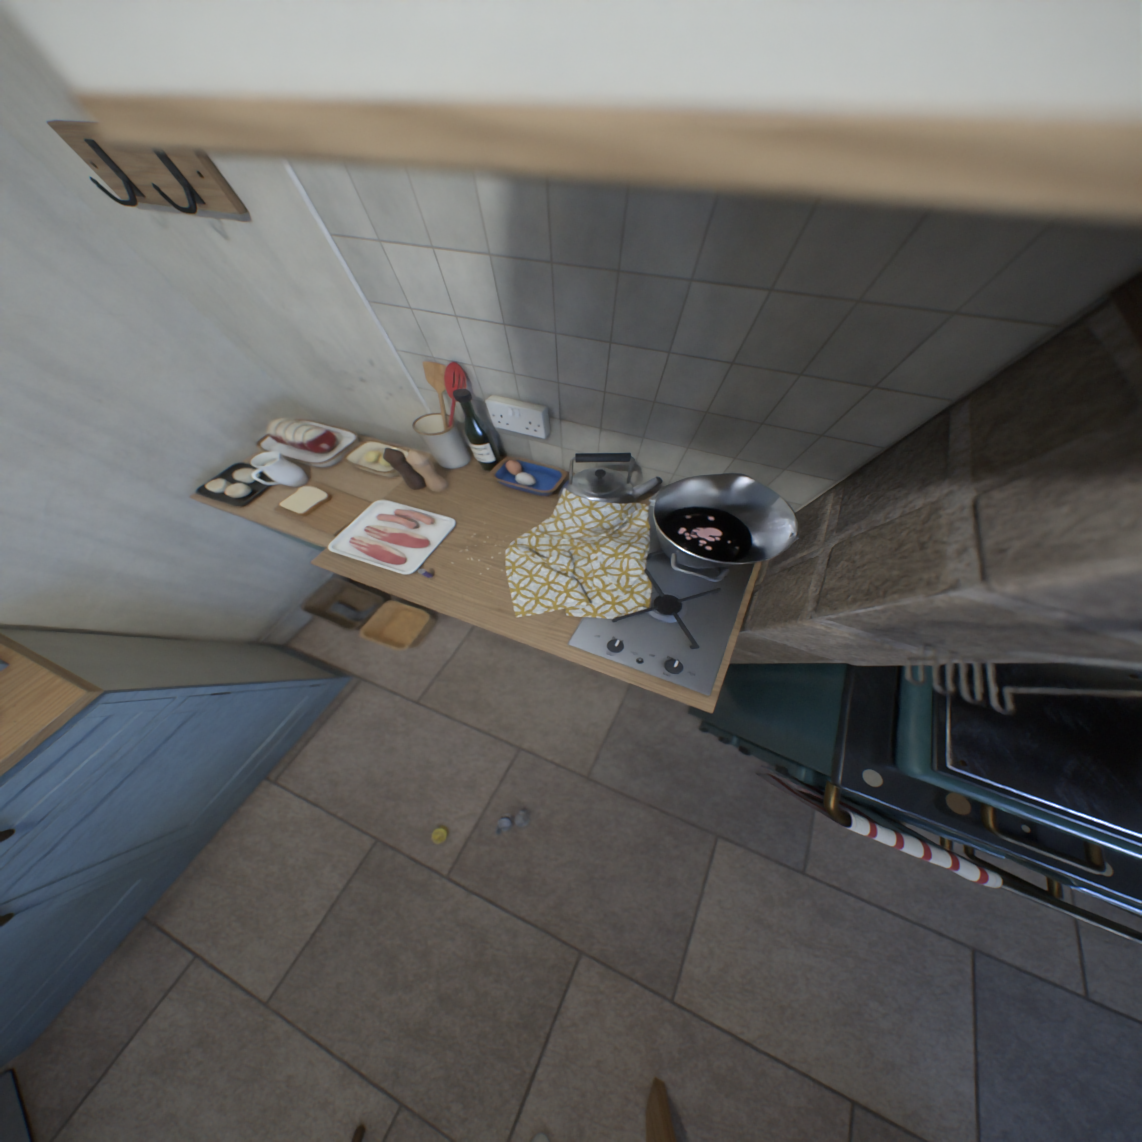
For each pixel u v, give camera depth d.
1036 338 0.340
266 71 0.105
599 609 0.670
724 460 0.653
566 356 0.557
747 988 0.973
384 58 0.094
